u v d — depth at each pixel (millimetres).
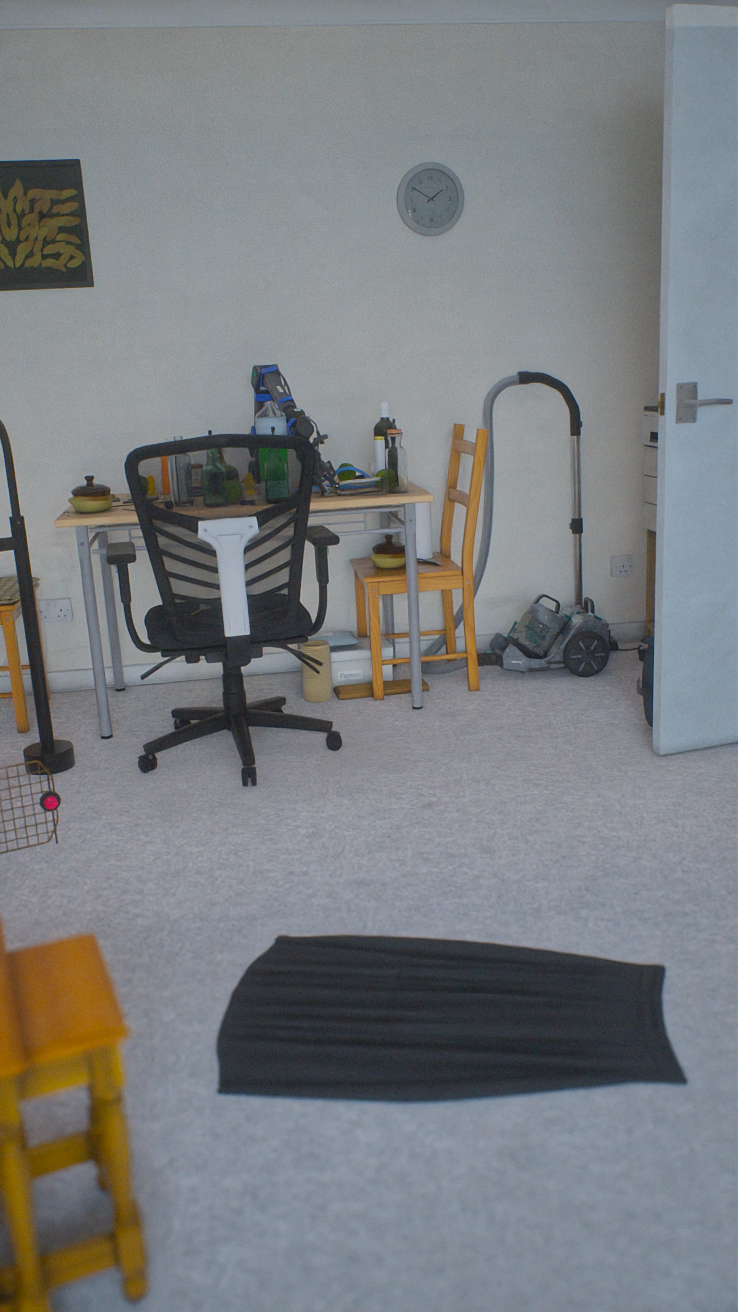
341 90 3811
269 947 2255
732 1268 1413
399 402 4113
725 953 2145
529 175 3974
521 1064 1827
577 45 3886
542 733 3441
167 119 3755
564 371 4174
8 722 3834
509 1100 1754
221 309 3937
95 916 2423
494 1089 1768
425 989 2062
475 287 4047
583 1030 1905
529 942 2222
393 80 3828
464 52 3838
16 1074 1191
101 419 3972
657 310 4166
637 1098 1743
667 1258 1434
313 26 3748
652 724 3359
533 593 4381
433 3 3762
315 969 2142
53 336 3877
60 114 3703
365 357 4053
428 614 4340
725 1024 1921
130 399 3969
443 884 2486
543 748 3310
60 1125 1751
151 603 4168
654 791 2946
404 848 2680
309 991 2066
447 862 2594
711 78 2742
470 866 2568
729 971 2082
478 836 2726
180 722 3588
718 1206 1516
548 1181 1578
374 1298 1396
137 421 3992
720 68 2743
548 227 4030
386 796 3007
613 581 4418
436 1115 1728
